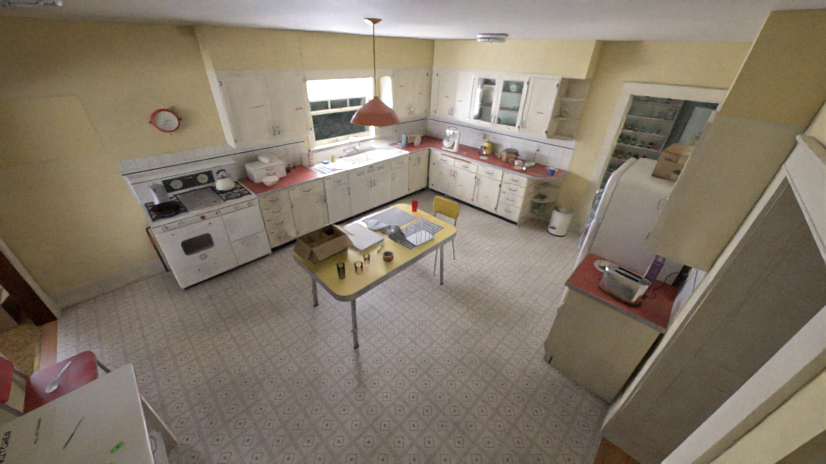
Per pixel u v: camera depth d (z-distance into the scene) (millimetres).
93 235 3034
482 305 3244
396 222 3265
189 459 1956
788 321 1252
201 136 3388
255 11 1772
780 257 1200
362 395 2362
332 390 2390
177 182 3301
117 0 1425
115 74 2723
